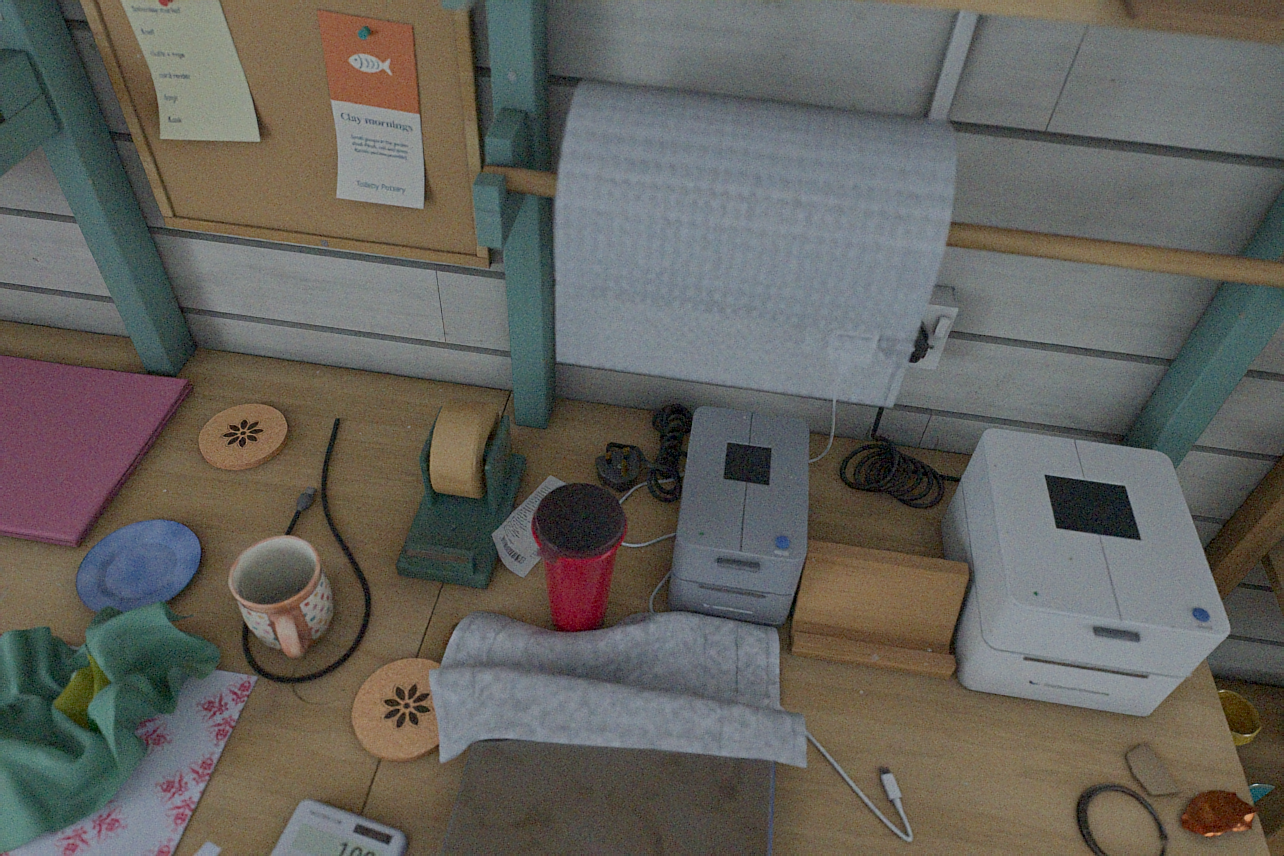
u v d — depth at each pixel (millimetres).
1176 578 819
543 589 960
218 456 1053
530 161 856
